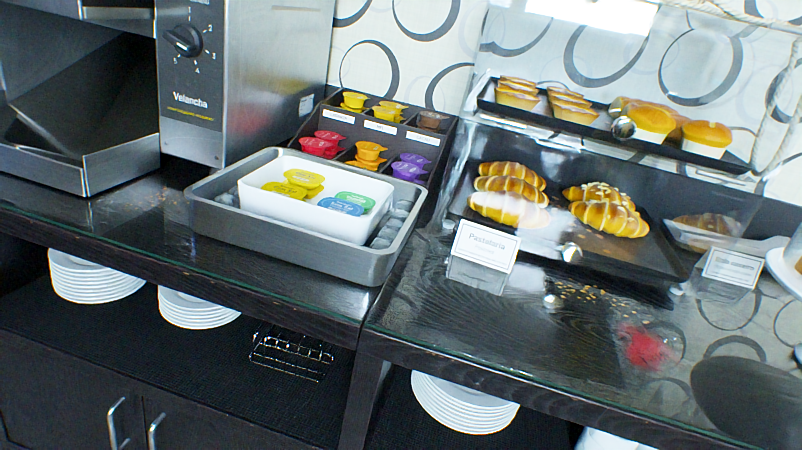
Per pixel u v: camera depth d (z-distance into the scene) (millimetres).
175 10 580
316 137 875
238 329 910
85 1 616
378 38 936
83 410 843
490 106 613
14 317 822
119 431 842
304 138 792
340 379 848
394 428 776
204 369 806
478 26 883
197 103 627
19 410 901
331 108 845
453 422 775
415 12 900
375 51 948
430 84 949
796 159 845
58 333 811
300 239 514
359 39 946
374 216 563
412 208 617
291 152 716
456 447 766
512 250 611
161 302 869
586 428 766
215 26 576
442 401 777
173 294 875
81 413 849
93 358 779
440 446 762
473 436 793
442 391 760
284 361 818
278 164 655
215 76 604
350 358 901
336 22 943
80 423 864
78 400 834
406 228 559
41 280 920
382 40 936
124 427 833
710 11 535
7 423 934
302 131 802
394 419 792
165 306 862
